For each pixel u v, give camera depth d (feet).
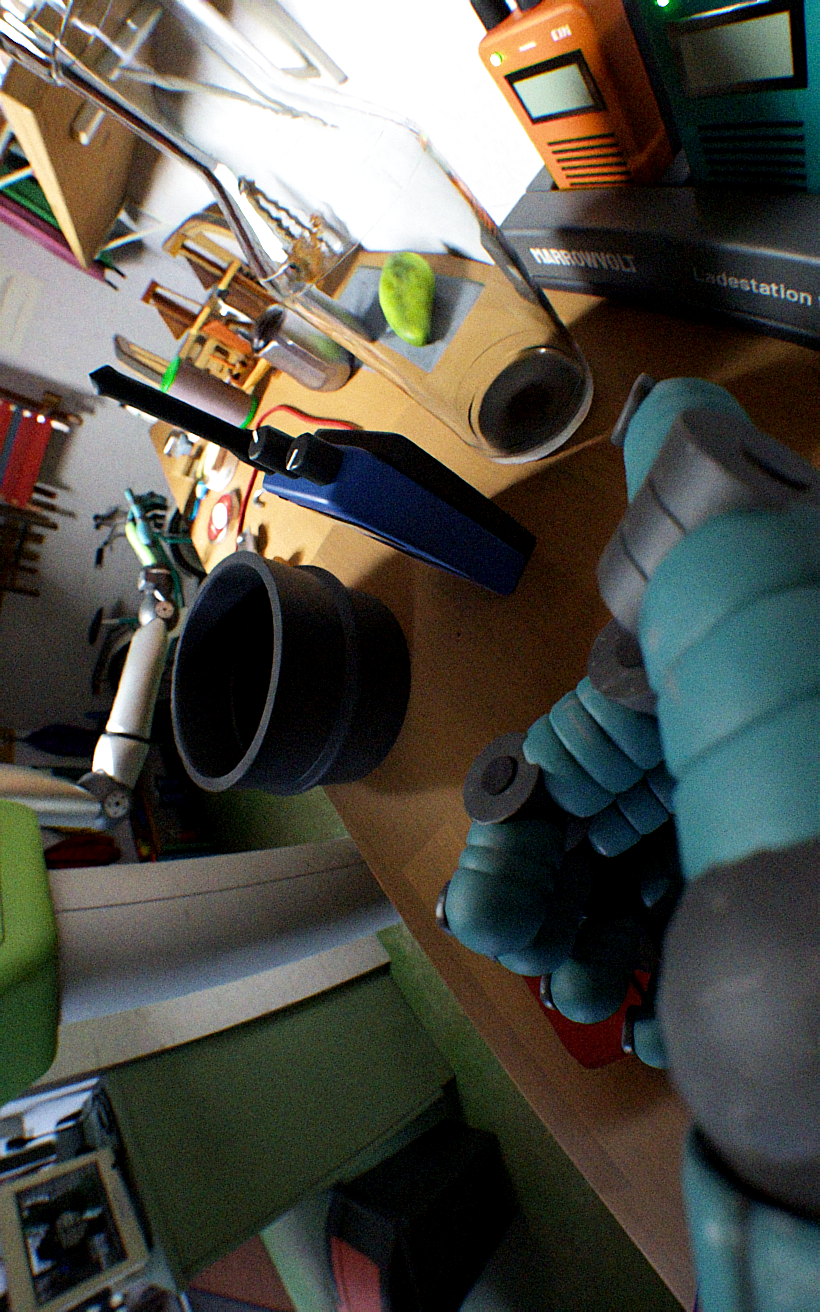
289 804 5.757
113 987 1.014
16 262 3.451
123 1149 1.880
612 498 0.608
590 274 0.583
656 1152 0.391
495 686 0.694
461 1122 3.359
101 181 1.282
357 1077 3.105
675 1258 0.326
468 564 0.583
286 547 1.780
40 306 3.902
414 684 0.800
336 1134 2.596
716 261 0.397
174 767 8.400
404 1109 3.016
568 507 0.653
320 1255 4.072
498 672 0.694
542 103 0.393
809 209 0.300
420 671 0.796
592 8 0.253
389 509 0.464
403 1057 3.471
